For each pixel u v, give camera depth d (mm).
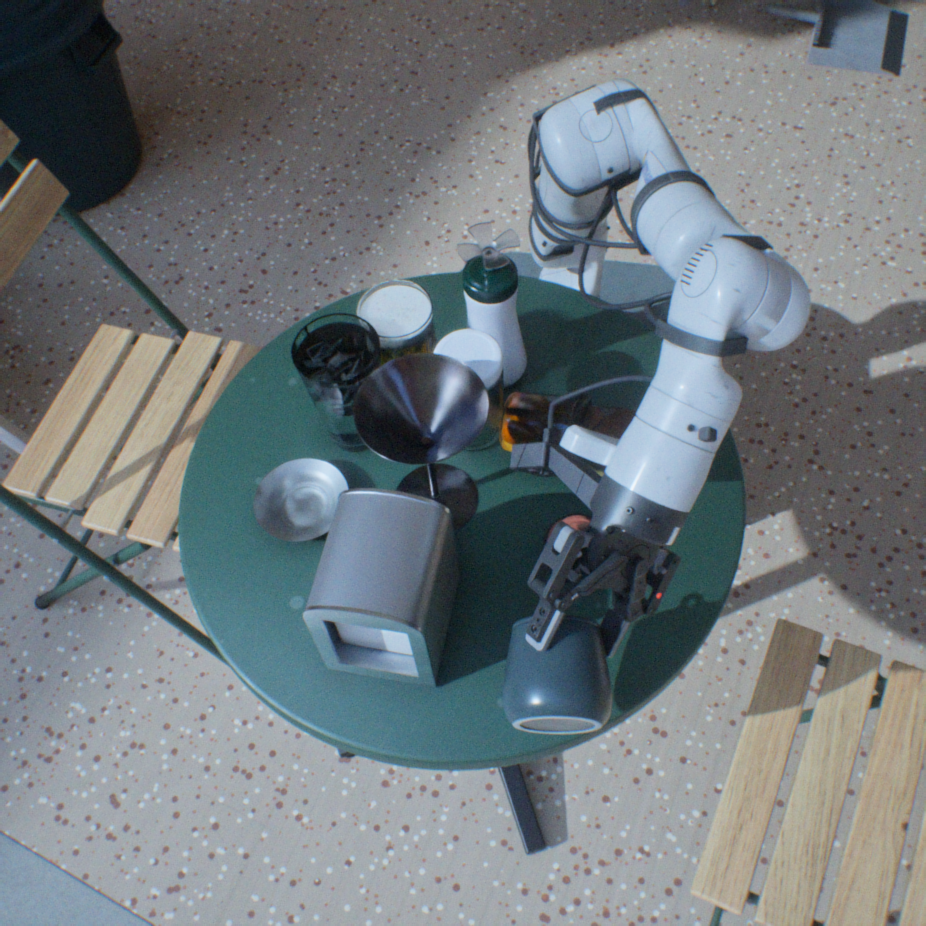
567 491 1086
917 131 2359
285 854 1611
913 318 2080
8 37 1985
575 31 2625
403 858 1597
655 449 799
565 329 1200
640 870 1566
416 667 943
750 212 2260
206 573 1062
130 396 1530
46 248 2339
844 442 1939
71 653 1813
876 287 2128
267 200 2375
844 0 2594
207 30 2724
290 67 2622
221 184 2413
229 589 1051
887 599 1769
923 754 1186
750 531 1854
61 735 1736
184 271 2275
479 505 1084
